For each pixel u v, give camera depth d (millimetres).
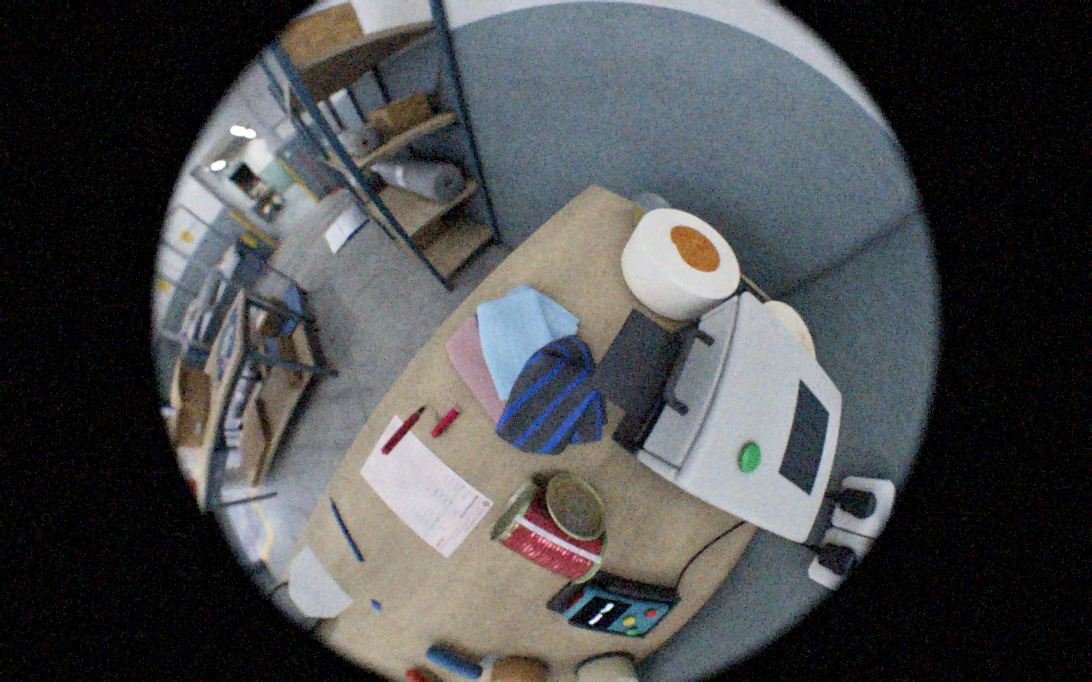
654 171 470
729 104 199
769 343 122
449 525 189
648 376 213
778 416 98
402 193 1027
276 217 2473
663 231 276
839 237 187
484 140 719
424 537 175
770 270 417
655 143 397
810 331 278
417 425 245
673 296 258
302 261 1602
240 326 414
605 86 325
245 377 656
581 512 172
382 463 216
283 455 761
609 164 541
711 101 220
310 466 789
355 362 1143
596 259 351
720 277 241
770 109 145
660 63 208
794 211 258
